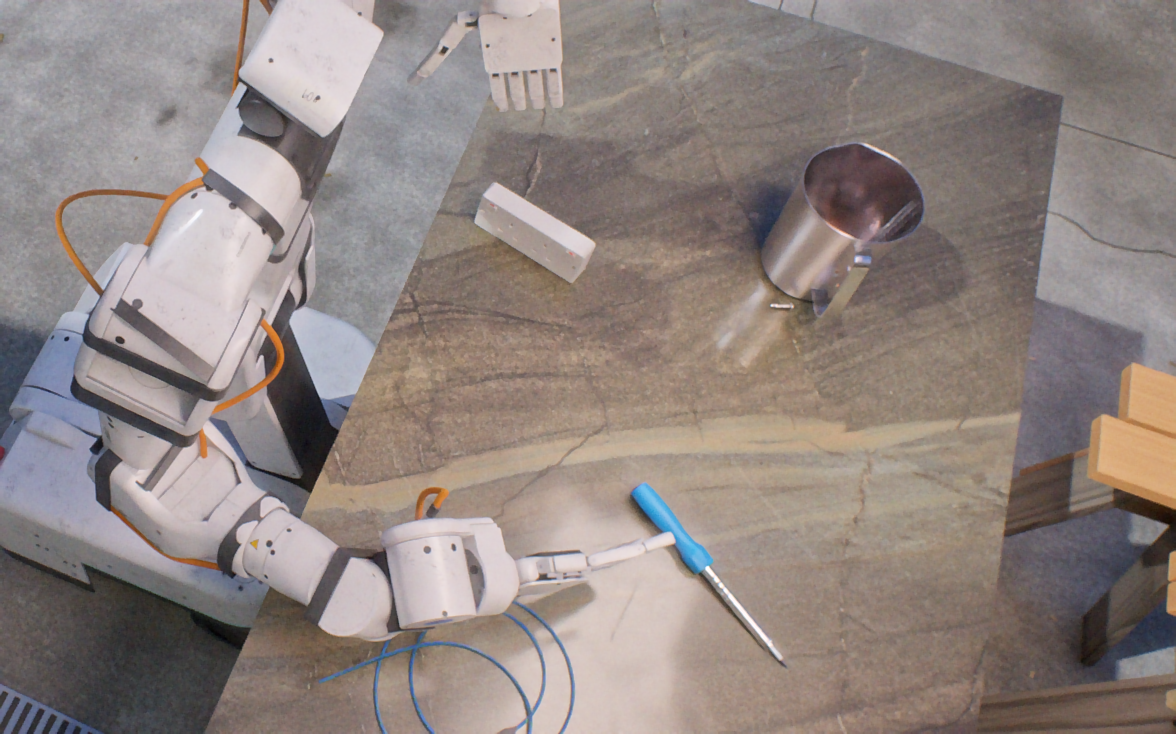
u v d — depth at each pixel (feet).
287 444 5.568
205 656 6.768
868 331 4.909
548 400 4.753
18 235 8.201
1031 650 6.781
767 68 5.617
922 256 5.091
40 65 8.966
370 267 8.068
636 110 5.491
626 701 4.171
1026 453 7.385
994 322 4.929
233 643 6.693
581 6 5.815
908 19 9.190
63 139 8.616
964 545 4.452
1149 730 4.652
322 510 4.523
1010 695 5.378
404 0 9.294
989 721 5.423
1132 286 7.988
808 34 5.723
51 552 6.347
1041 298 7.942
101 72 8.931
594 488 4.567
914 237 5.140
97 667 6.738
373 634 3.857
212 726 4.130
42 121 8.699
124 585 6.974
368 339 6.406
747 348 4.870
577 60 5.642
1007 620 6.866
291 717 4.145
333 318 6.466
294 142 3.616
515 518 4.507
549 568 3.789
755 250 5.107
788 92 5.544
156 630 6.842
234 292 3.482
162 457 4.150
